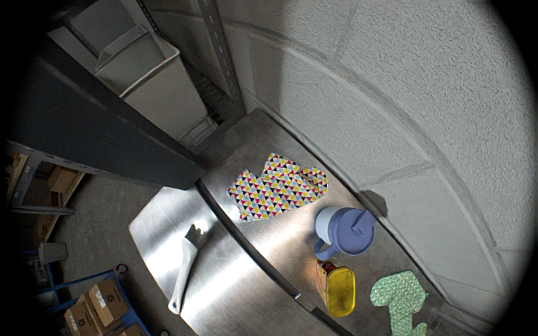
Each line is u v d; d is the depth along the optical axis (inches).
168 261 10.02
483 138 2.17
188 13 10.04
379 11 2.59
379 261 10.09
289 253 10.65
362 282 9.55
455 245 4.96
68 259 28.48
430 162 4.65
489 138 1.97
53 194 29.60
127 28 29.54
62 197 33.43
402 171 6.50
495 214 2.33
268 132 14.23
